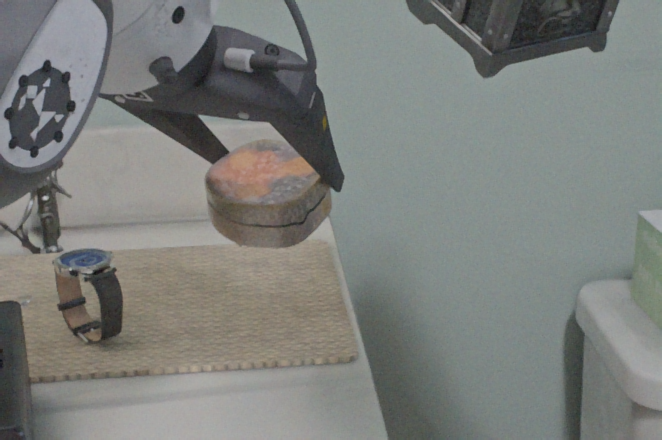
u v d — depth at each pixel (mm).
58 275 824
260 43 578
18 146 420
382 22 1018
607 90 1061
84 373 771
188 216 1044
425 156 1068
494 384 1163
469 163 1074
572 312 1141
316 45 1020
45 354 797
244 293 888
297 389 756
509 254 1112
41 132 428
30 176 432
